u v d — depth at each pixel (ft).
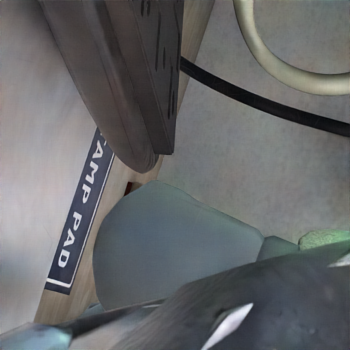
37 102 1.274
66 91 1.363
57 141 1.387
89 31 0.945
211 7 2.618
